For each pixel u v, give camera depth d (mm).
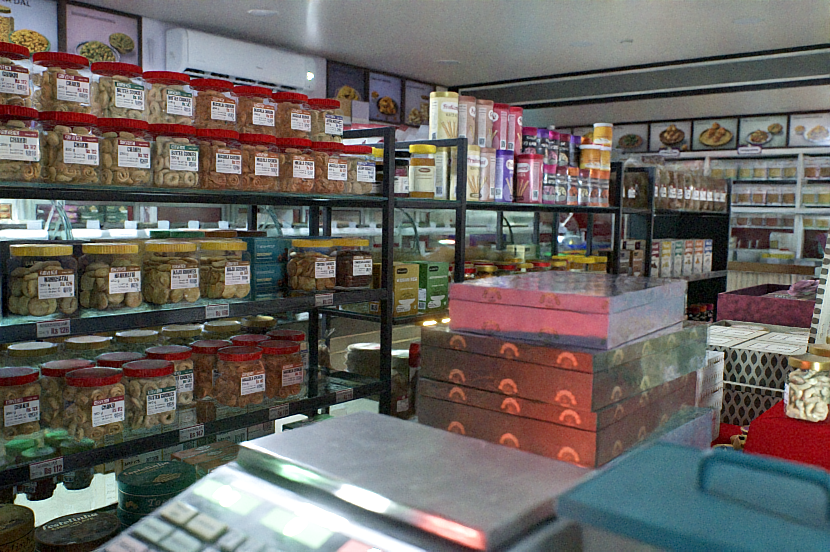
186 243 1639
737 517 460
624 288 1004
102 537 1534
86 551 1510
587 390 883
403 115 7906
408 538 537
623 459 562
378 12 5369
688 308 4203
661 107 7573
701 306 4279
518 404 948
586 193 3044
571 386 897
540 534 547
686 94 6734
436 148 2500
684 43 6120
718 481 522
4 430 1498
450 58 6927
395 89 7800
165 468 1746
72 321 1437
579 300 918
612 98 7201
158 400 1610
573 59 6853
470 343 995
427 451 671
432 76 7867
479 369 988
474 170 2425
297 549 547
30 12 4968
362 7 5245
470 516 529
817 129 7492
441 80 8095
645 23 5514
